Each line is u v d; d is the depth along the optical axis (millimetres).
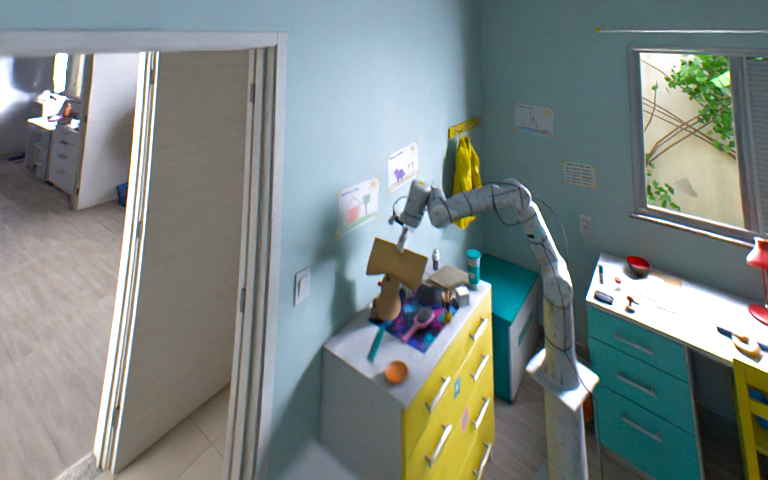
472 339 1888
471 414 1839
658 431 1915
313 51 1729
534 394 2357
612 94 2632
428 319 1814
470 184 2588
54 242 4033
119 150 4997
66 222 4429
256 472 1427
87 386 2456
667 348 1907
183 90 2264
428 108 2496
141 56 2273
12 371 2599
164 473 1995
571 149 2751
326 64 1789
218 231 2383
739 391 1730
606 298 2098
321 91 1756
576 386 1653
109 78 4947
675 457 1878
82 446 2137
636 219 2501
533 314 2667
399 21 2278
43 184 5533
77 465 2055
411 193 1864
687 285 2260
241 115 2534
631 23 2601
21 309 3128
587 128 2703
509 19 3088
